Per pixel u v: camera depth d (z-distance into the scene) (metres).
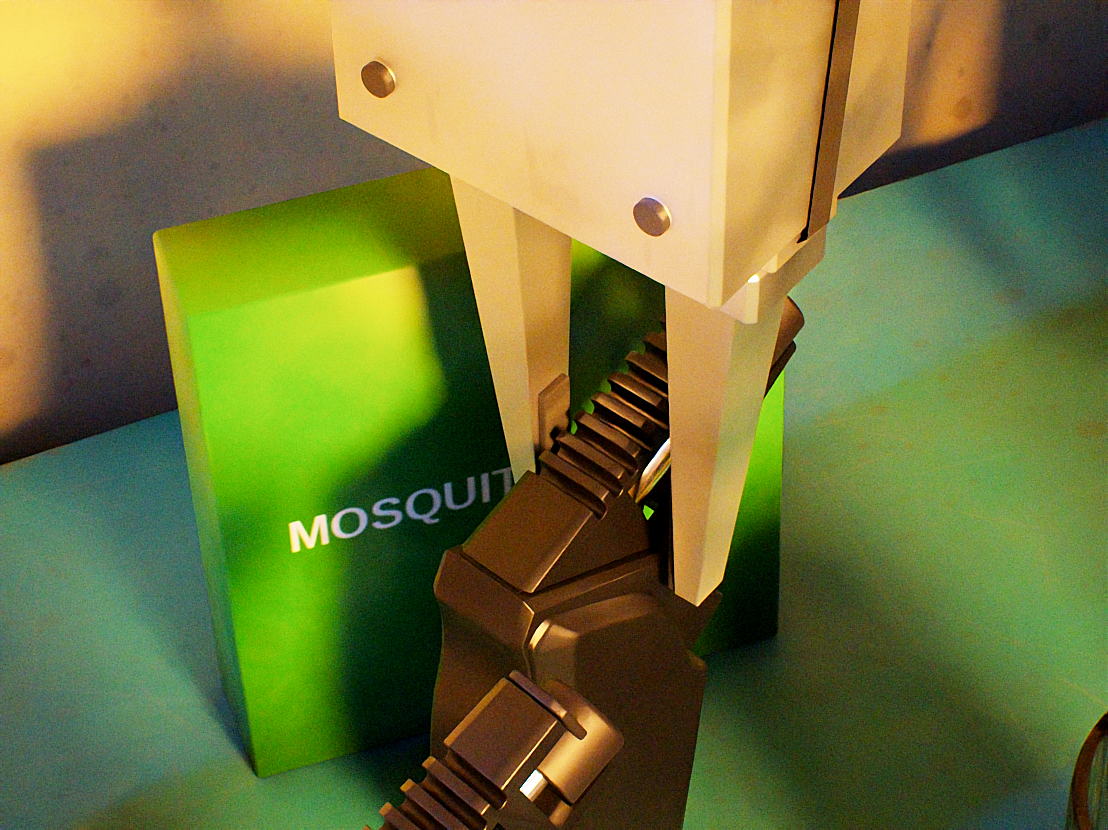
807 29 0.385
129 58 0.651
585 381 0.546
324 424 0.529
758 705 0.594
